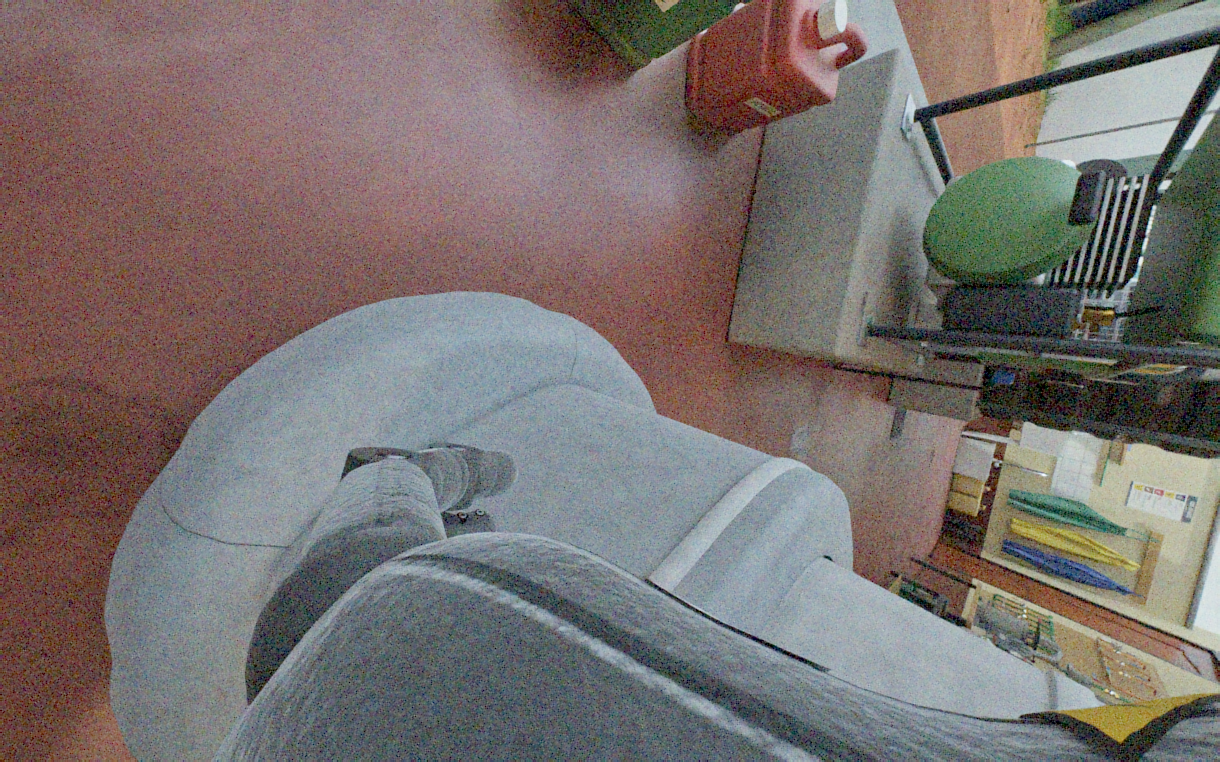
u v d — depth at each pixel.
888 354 0.970
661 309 0.757
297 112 0.368
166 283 0.331
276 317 0.382
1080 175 0.576
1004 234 0.666
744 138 0.849
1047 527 4.535
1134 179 0.626
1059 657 2.725
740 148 0.845
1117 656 3.226
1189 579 3.879
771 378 1.121
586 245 0.615
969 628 2.724
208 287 0.348
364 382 0.292
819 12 0.543
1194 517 3.884
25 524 0.303
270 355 0.340
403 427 0.310
